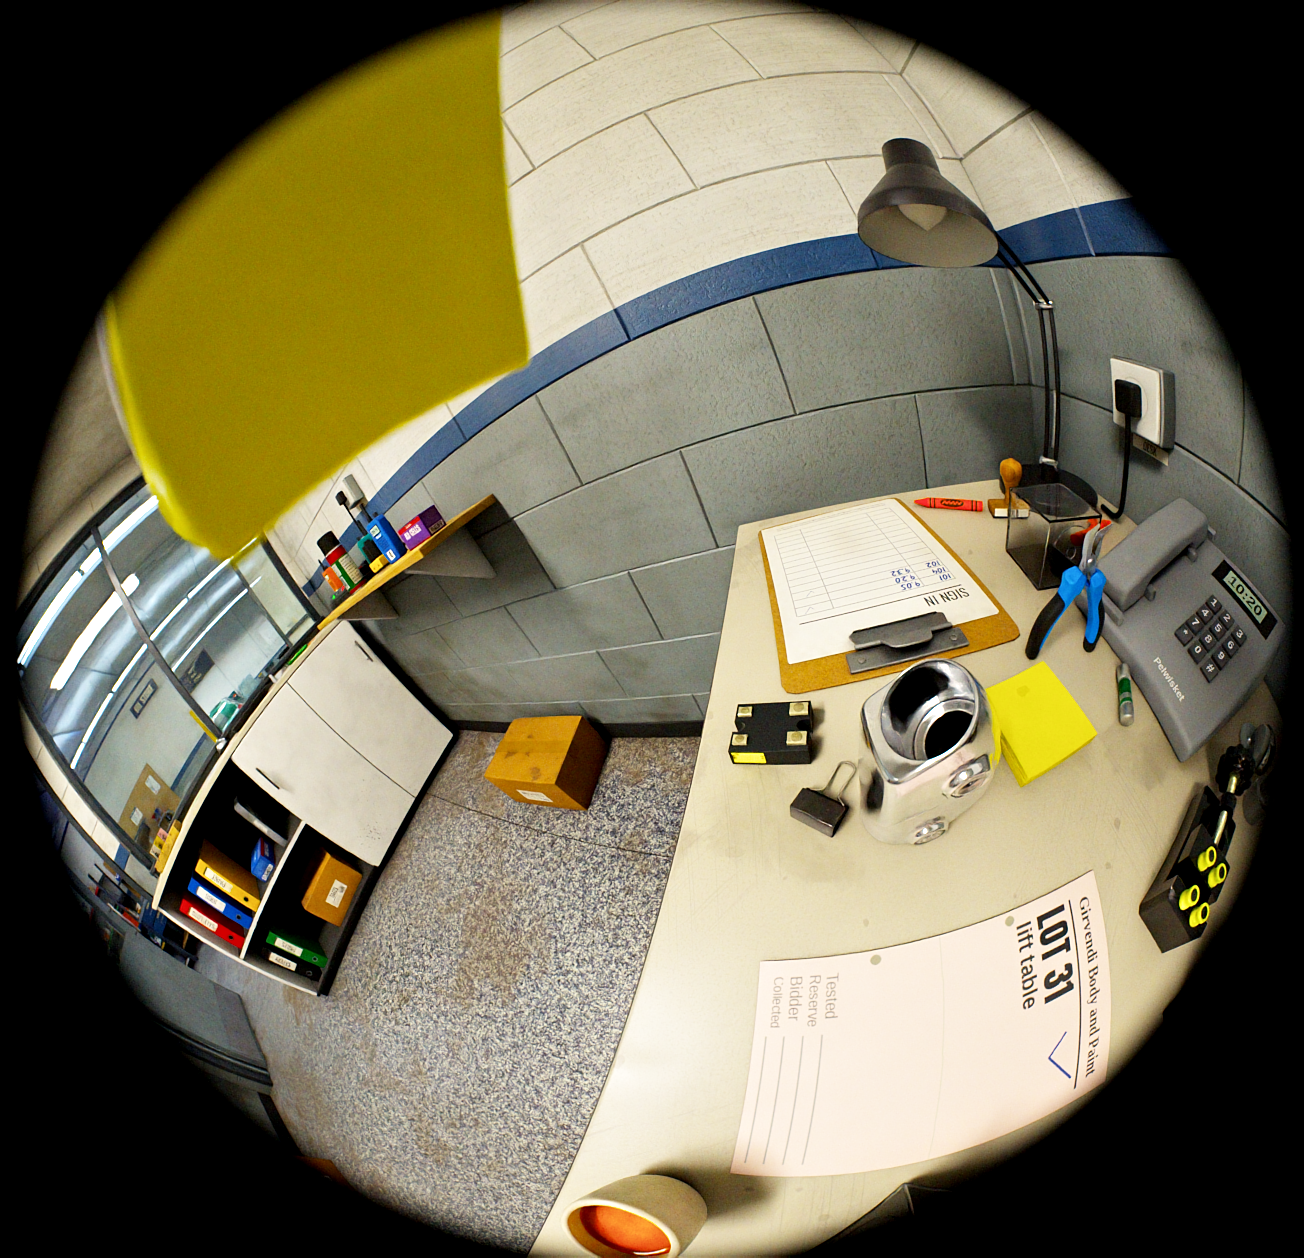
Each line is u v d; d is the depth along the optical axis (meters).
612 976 0.656
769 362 0.472
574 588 0.908
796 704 0.246
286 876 0.856
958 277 0.253
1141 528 0.107
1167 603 0.087
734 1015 0.119
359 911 0.968
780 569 0.421
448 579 1.015
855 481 0.563
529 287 0.444
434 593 1.081
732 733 0.257
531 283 0.439
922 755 0.143
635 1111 0.076
